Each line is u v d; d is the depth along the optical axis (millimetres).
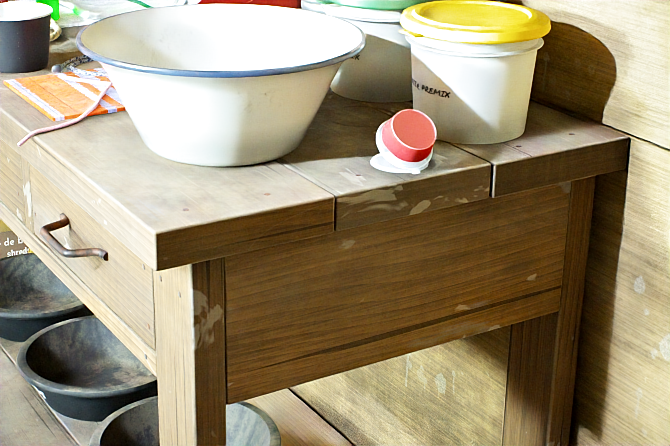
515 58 1349
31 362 2180
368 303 1339
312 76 1249
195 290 1218
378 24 1479
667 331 1426
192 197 1216
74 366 2279
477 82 1349
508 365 1609
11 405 2176
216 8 1456
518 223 1417
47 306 2519
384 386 1984
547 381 1547
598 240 1497
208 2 1827
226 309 1245
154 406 2032
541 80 1531
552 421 1561
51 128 1397
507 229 1411
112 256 1382
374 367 2000
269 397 2216
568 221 1460
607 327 1511
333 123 1442
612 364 1516
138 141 1370
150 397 2043
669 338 1425
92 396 2057
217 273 1225
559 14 1482
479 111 1363
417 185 1281
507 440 1641
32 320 2335
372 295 1338
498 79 1351
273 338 1287
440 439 1873
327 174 1283
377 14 1475
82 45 1269
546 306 1486
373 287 1336
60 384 2075
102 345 2304
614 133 1425
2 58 1605
